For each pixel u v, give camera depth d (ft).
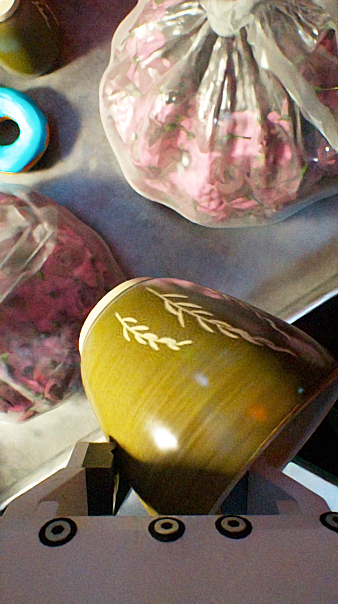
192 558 0.275
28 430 1.733
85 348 0.539
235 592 0.251
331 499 1.664
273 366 0.409
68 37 1.596
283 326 0.472
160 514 0.430
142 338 0.469
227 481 0.374
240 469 0.372
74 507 0.414
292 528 0.300
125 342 0.480
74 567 0.270
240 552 0.280
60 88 1.614
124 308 0.515
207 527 0.302
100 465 0.427
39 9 1.401
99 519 0.314
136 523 0.308
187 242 1.616
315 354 0.438
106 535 0.295
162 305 0.494
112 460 0.435
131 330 0.485
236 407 0.388
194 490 0.388
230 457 0.375
